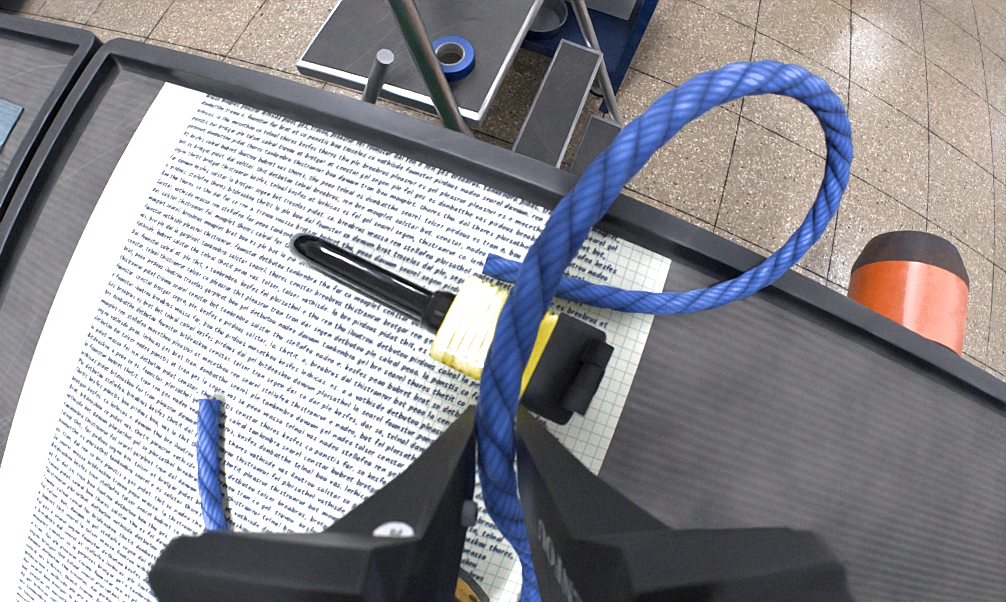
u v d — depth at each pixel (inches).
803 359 8.01
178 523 7.11
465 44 20.36
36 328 7.64
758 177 48.88
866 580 7.22
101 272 7.90
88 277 7.87
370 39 21.18
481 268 8.13
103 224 8.08
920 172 50.35
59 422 7.31
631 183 48.10
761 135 49.94
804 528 7.42
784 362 7.99
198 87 8.67
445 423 7.64
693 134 49.52
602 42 43.98
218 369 7.66
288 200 8.26
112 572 6.83
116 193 8.21
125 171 8.30
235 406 7.56
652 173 48.41
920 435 7.78
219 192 8.26
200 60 8.26
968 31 56.89
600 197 4.17
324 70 20.86
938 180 50.32
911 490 7.56
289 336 7.82
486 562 7.23
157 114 8.56
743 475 7.60
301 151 8.45
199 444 7.04
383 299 6.08
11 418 7.26
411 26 14.61
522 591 6.18
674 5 53.11
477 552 7.26
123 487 7.17
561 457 3.61
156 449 7.34
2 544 6.72
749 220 47.86
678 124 4.28
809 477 7.60
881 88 52.57
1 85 8.73
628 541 2.05
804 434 7.75
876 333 7.64
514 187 8.29
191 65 8.24
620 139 4.24
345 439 7.54
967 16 57.71
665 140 4.34
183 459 7.34
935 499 7.53
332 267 6.10
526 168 7.95
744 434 7.74
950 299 25.47
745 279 7.52
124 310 7.78
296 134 8.51
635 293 7.74
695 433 7.72
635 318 8.05
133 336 7.70
